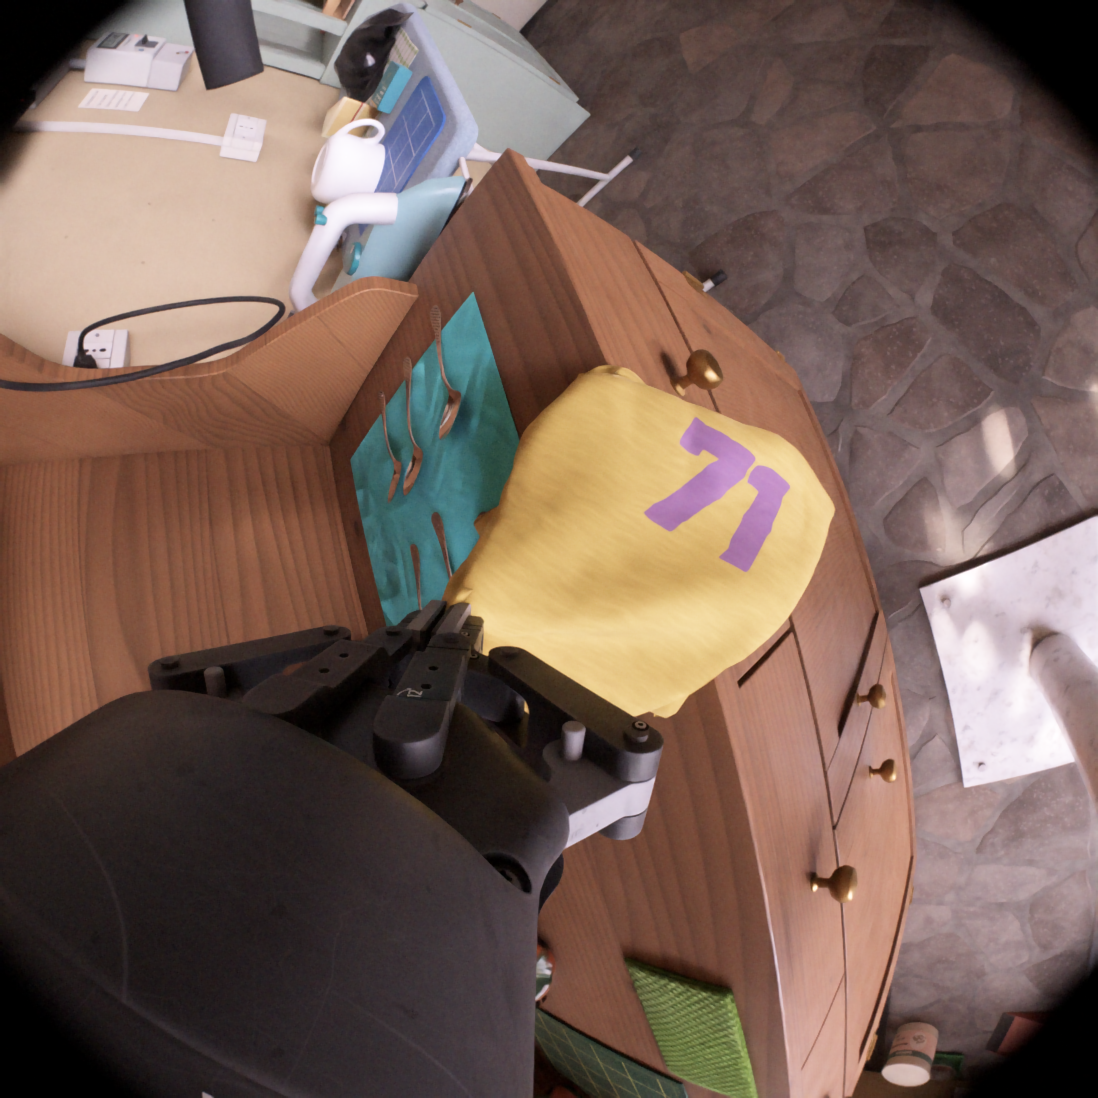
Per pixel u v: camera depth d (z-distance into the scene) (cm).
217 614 40.7
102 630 31.5
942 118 45.1
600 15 95.7
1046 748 51.0
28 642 25.4
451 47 76.6
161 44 35.1
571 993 32.8
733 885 19.5
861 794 37.0
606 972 28.3
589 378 19.9
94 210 35.2
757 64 69.5
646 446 19.0
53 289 31.3
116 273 38.2
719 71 77.5
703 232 96.9
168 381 30.8
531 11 110.3
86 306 35.0
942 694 71.0
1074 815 43.7
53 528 29.5
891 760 39.4
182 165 46.4
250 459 47.6
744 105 77.0
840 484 74.3
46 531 28.9
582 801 7.3
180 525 40.0
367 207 34.5
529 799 6.4
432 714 7.2
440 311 32.7
